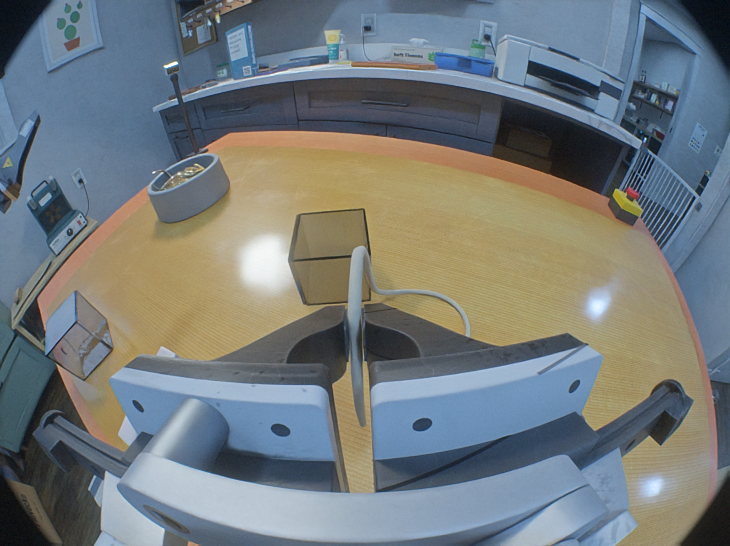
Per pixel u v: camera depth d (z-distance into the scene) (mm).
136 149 1222
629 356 212
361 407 114
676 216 1967
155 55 987
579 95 499
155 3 698
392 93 658
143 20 719
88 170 917
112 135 995
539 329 255
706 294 631
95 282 314
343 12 849
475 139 672
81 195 921
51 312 259
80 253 380
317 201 433
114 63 738
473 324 266
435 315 275
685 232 816
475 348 59
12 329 423
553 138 953
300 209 418
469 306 282
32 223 606
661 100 1769
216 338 256
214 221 408
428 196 439
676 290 273
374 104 665
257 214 414
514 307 278
